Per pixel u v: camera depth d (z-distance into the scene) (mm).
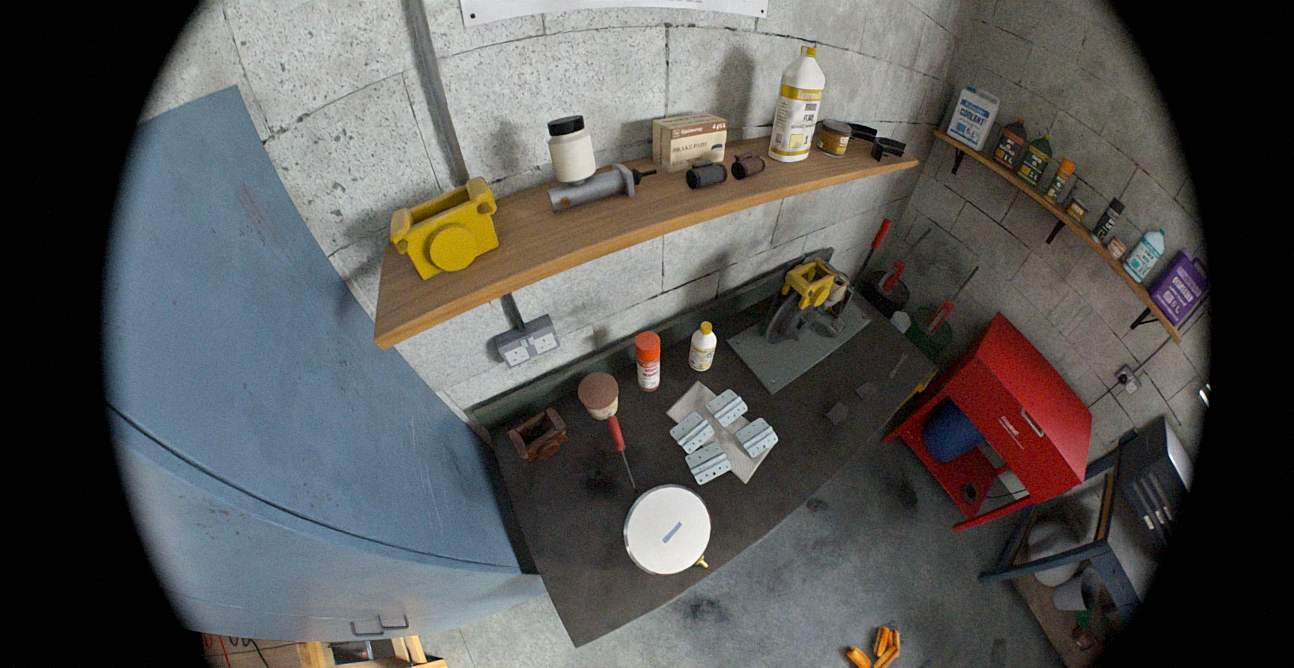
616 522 752
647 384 965
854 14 581
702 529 666
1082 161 631
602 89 500
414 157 409
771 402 968
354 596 317
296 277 298
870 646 1008
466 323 677
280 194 275
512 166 516
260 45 155
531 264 414
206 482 94
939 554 1239
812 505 1523
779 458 855
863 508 1481
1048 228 905
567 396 982
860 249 1620
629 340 994
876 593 1179
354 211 397
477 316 683
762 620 1174
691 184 524
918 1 604
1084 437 716
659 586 652
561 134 407
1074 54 440
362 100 305
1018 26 598
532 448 798
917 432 1586
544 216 490
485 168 491
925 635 972
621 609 616
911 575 1201
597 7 388
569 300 804
